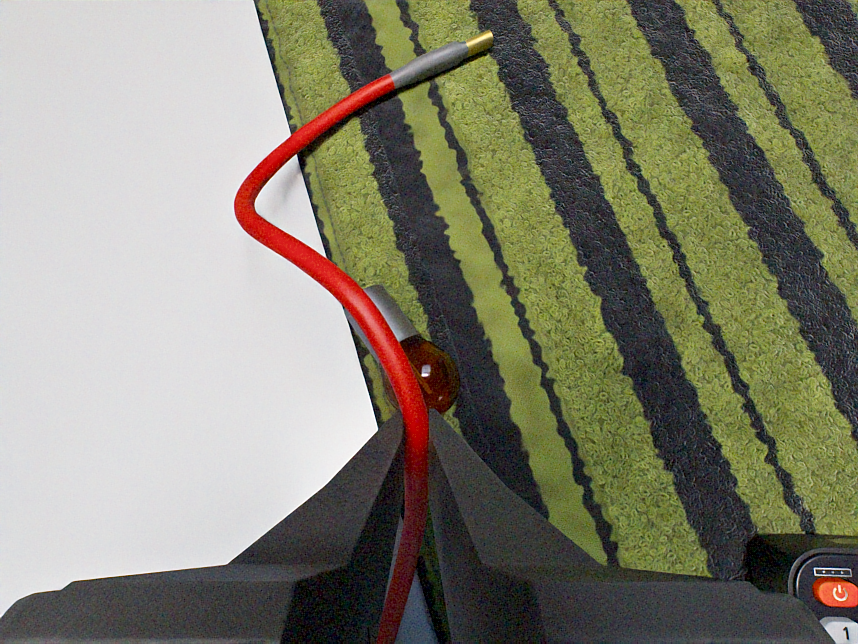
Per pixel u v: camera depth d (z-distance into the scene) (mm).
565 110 180
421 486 119
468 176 177
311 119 187
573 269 166
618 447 152
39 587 159
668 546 145
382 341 109
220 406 168
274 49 195
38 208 191
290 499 159
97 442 168
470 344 163
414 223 174
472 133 181
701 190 169
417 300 167
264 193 186
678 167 172
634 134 176
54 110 201
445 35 191
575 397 156
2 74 207
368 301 111
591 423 154
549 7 191
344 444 162
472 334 163
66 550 161
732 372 155
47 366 176
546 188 173
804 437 149
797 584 121
